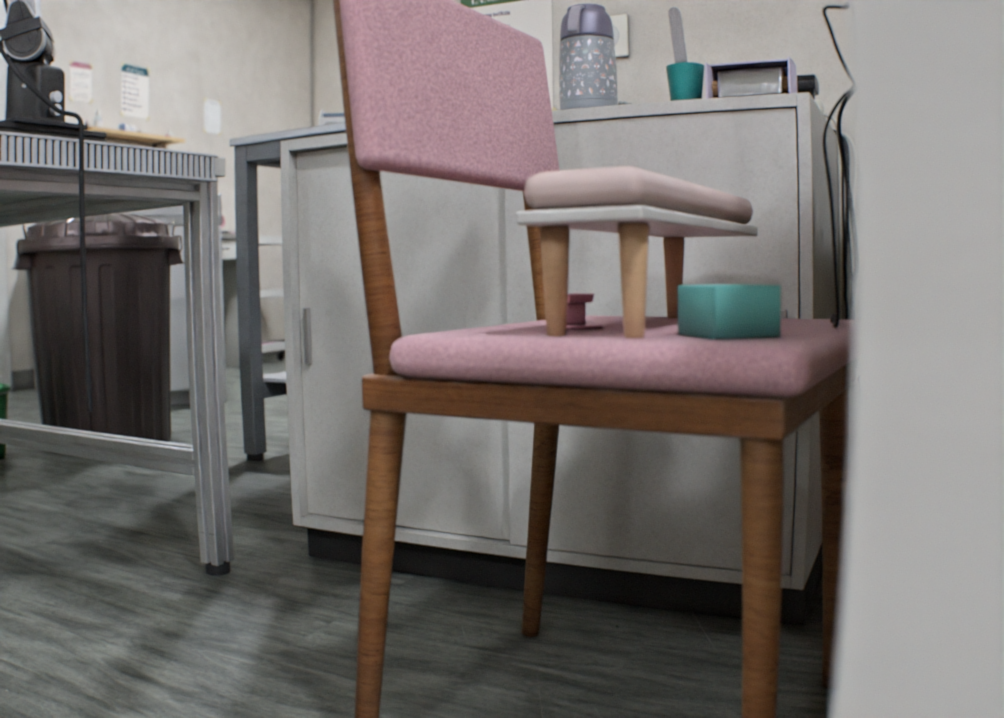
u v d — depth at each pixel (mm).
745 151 1218
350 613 1379
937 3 255
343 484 1599
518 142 1114
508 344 797
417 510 1534
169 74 5147
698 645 1225
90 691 1075
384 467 902
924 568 273
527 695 1091
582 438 1367
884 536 278
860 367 278
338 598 1446
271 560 1645
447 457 1497
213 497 1534
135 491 2180
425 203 1474
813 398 795
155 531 1827
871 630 282
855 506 282
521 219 796
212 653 1215
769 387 679
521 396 806
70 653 1190
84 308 1196
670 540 1318
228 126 5639
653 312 1300
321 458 1616
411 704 1070
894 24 262
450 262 1462
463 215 1444
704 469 1286
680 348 718
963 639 268
